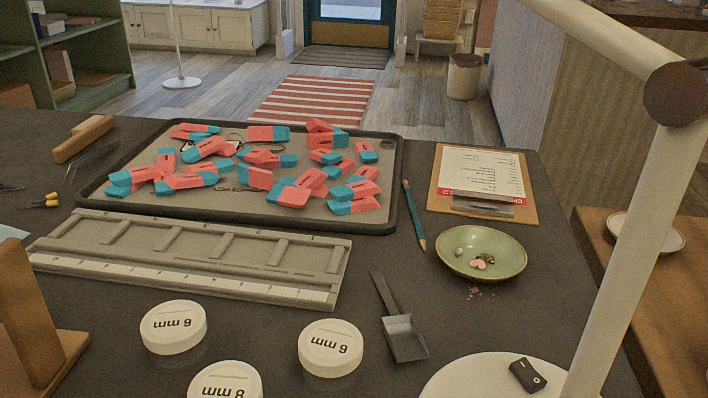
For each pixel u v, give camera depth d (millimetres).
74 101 3103
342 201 538
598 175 2075
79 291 420
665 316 472
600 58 1843
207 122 742
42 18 3294
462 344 382
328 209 543
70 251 456
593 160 2045
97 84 3394
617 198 2115
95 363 353
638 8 1913
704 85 151
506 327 399
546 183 623
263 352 368
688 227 616
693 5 2024
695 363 421
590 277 460
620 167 2044
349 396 337
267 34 4991
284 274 434
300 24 4958
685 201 2458
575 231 640
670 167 173
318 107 3477
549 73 1998
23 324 296
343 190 543
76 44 3625
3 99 2581
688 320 468
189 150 636
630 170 2044
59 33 3001
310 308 408
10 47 2671
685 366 418
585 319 410
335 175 600
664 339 446
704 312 479
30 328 302
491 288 441
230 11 4463
